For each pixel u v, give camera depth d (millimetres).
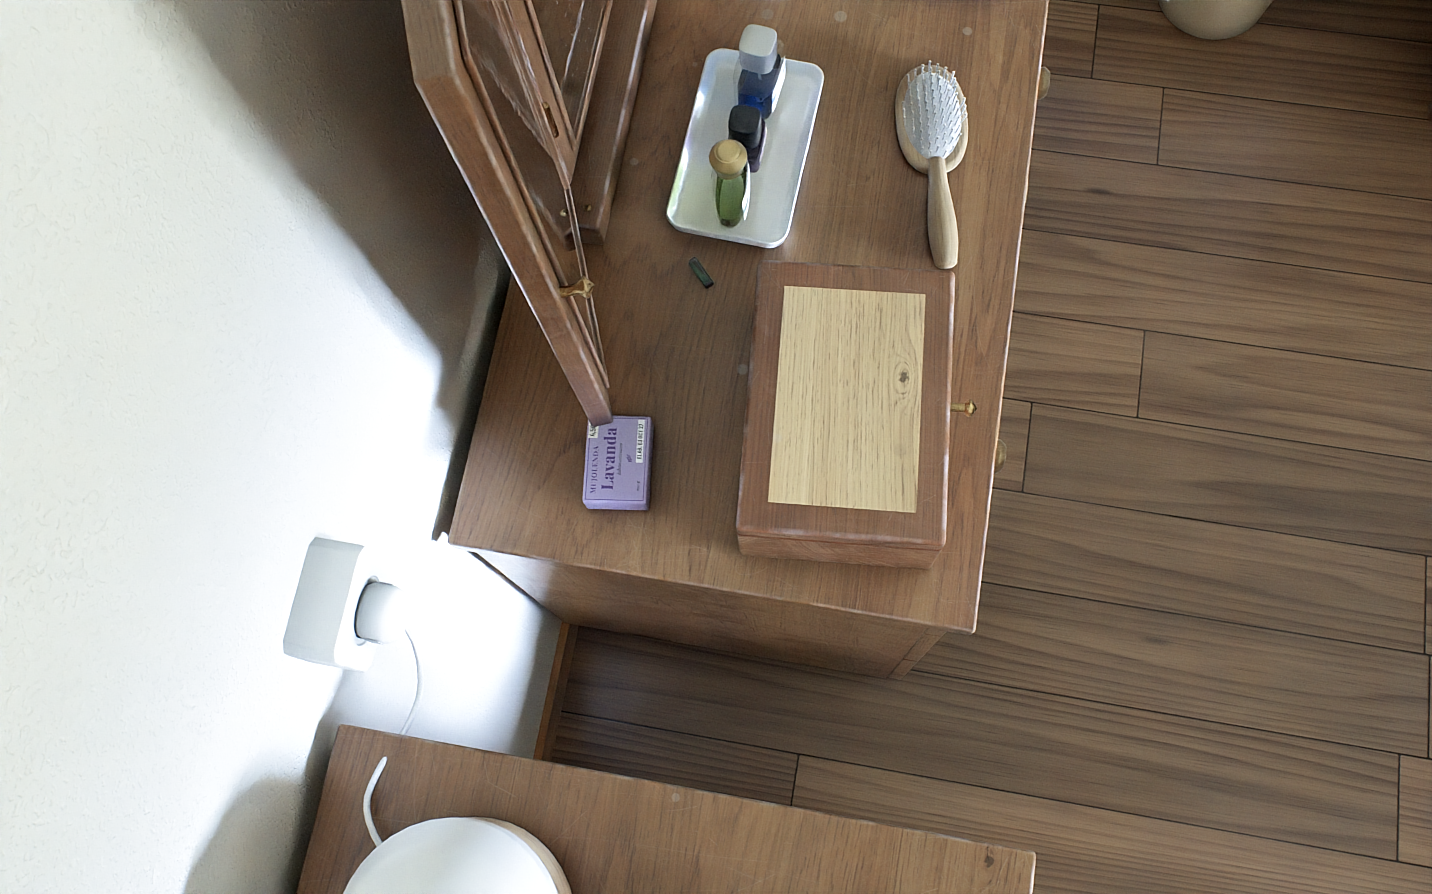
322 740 958
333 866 910
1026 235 2019
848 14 1280
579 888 897
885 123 1241
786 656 1647
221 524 746
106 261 594
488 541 1139
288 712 886
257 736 841
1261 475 1885
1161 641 1822
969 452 1139
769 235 1210
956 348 1169
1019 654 1827
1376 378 1919
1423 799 1741
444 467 1154
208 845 793
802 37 1275
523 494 1150
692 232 1206
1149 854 1739
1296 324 1951
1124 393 1934
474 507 1149
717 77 1264
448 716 1294
